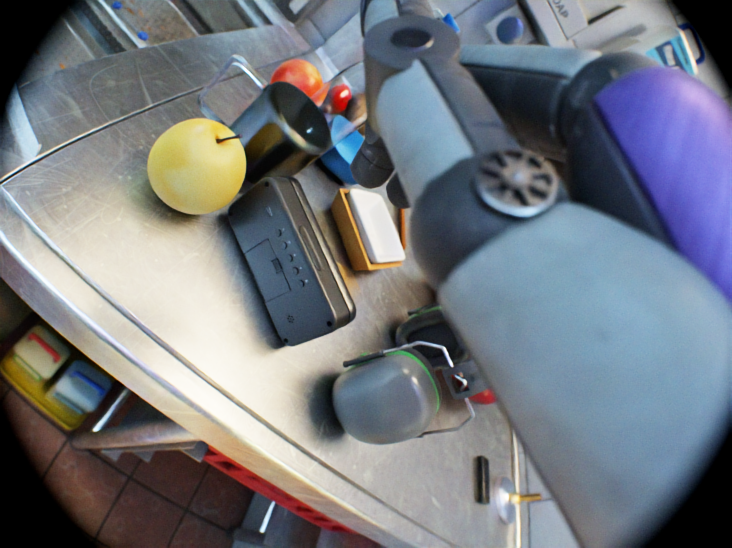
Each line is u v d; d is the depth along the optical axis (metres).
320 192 0.505
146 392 0.254
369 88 0.106
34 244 0.198
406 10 0.107
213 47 0.434
